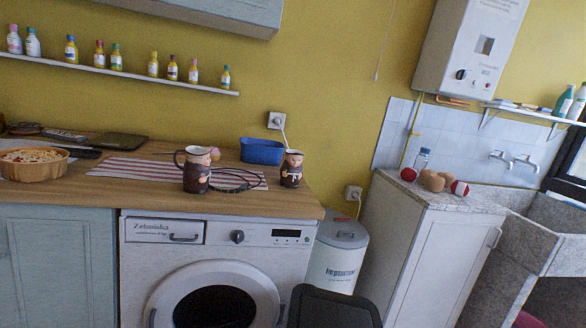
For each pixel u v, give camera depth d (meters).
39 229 0.690
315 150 1.424
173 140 1.260
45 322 0.779
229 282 0.834
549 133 1.707
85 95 1.128
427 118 1.490
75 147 0.959
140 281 0.803
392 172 1.482
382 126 1.452
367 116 1.421
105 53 1.094
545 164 1.788
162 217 0.765
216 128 1.282
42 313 0.768
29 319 0.766
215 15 0.871
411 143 1.522
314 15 1.207
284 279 0.912
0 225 0.668
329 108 1.364
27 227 0.682
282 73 1.261
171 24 1.108
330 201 1.548
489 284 1.334
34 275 0.727
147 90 1.169
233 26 1.001
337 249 1.163
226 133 1.300
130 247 0.761
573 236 1.112
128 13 1.066
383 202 1.415
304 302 0.804
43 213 0.679
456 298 1.345
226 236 0.807
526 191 1.785
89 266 0.748
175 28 1.115
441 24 1.240
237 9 0.861
